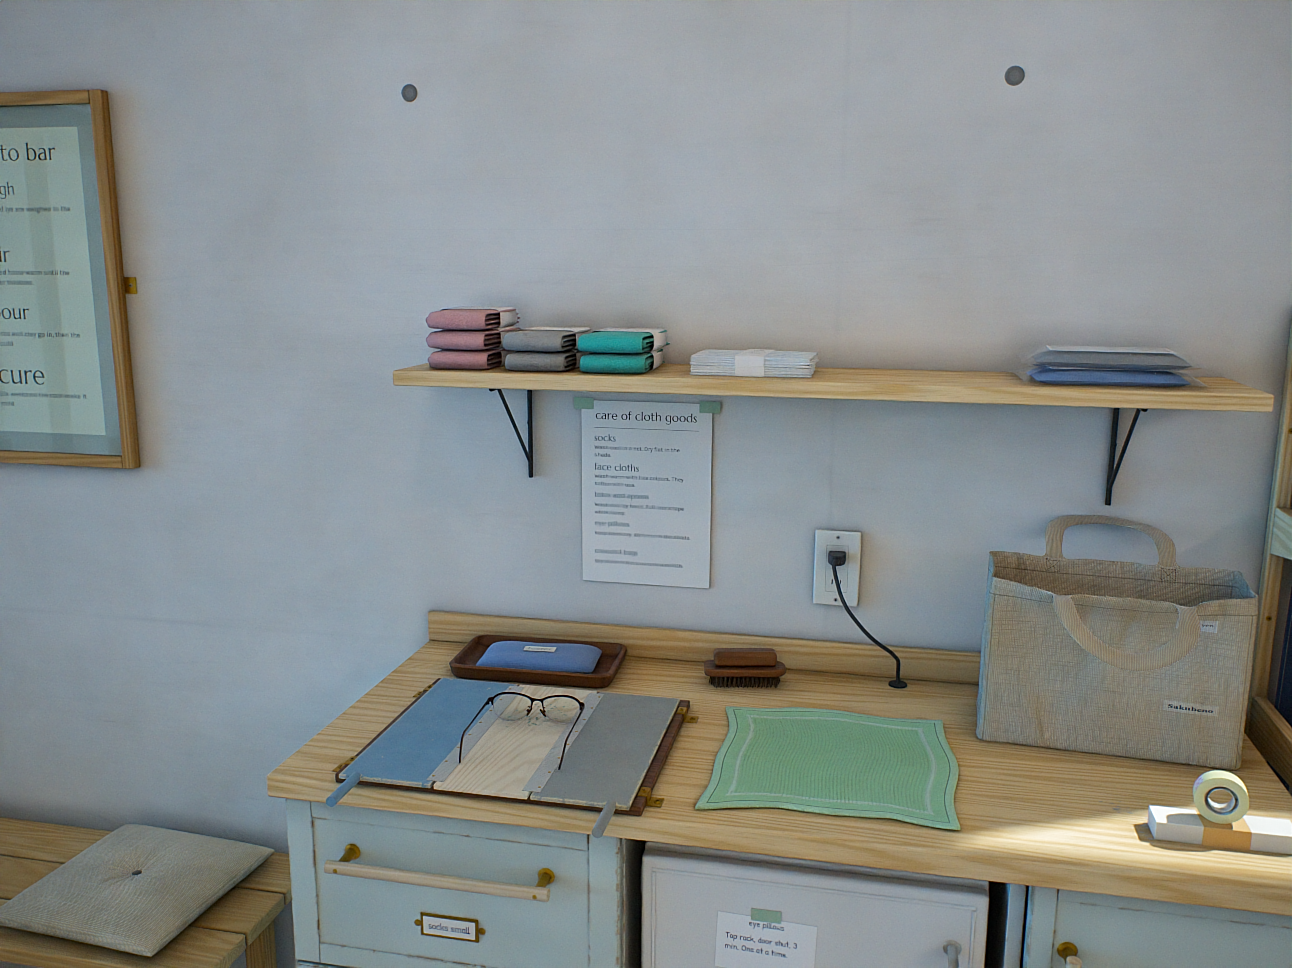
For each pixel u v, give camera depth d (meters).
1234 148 1.507
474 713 1.553
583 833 1.355
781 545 1.750
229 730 2.041
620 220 1.705
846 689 1.692
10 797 2.182
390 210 1.781
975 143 1.575
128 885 1.841
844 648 1.744
